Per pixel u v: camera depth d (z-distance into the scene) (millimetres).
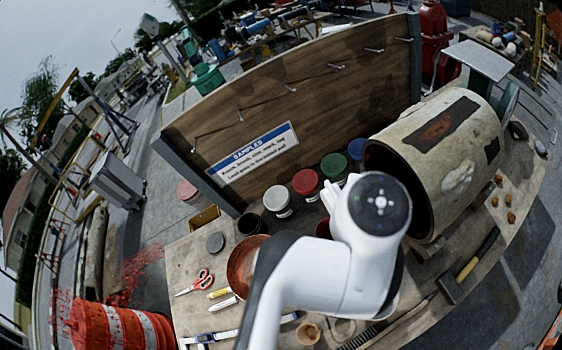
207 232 793
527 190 329
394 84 635
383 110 706
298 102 571
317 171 769
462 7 2533
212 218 1920
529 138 387
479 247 369
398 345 334
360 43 491
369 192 188
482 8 2601
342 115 658
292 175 771
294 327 475
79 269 2683
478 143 282
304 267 204
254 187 744
